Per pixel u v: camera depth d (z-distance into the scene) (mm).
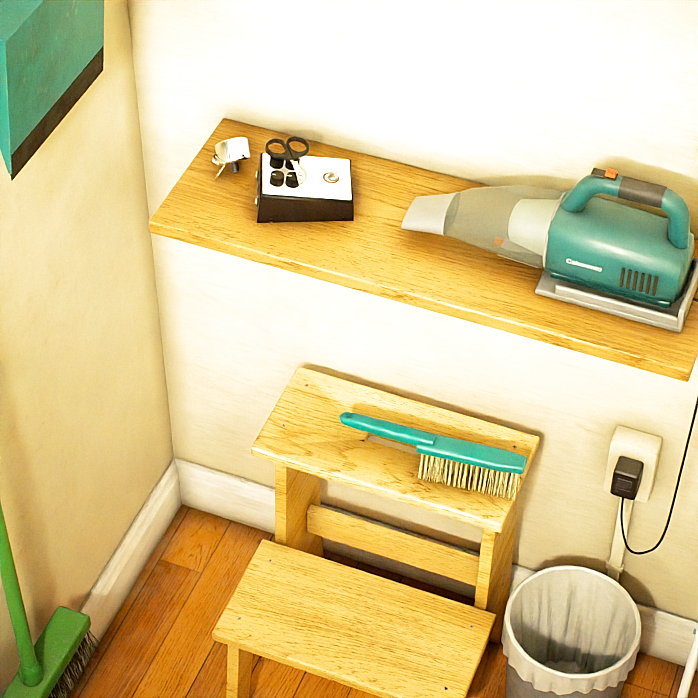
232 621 2704
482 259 2309
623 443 2613
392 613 2716
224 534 3140
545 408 2678
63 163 2395
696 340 2204
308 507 2885
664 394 2562
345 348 2761
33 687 2613
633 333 2212
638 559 2832
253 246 2325
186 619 3008
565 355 2586
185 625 2999
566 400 2649
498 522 2527
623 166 2311
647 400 2583
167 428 3059
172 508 3146
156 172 2655
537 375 2637
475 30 2255
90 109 2430
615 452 2630
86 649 2778
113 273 2657
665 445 2632
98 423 2758
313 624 2700
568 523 2839
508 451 2546
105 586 2944
